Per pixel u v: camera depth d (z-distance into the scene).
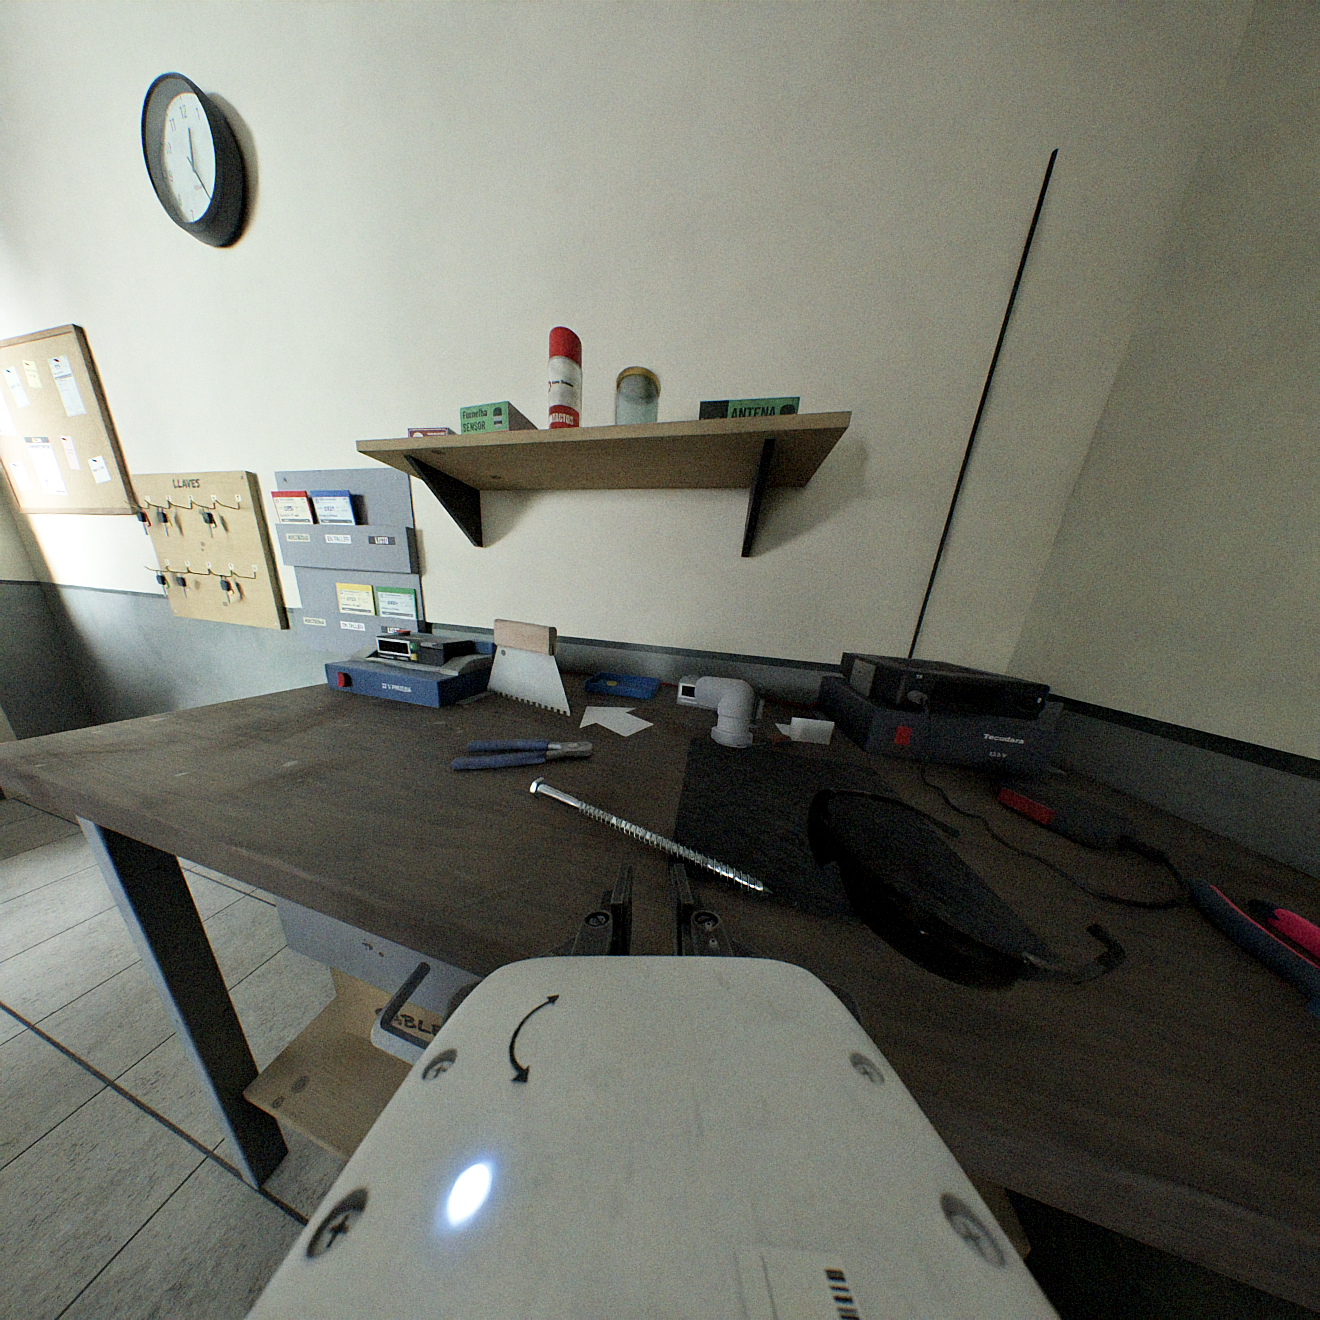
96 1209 0.491
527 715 0.481
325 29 0.602
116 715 1.419
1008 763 0.393
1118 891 0.229
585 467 0.565
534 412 0.669
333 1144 0.440
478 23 0.544
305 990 0.771
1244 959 0.185
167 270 0.814
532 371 0.651
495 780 0.307
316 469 0.842
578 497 0.687
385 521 0.819
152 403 0.933
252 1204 0.504
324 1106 0.471
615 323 0.596
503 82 0.554
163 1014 0.711
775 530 0.609
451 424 0.720
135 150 0.758
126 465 1.023
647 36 0.496
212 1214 0.493
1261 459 0.322
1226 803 0.317
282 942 0.868
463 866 0.209
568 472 0.593
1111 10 0.389
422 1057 0.057
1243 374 0.341
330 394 0.780
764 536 0.616
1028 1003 0.155
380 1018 0.184
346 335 0.734
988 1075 0.129
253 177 0.703
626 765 0.354
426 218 0.635
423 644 0.518
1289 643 0.294
